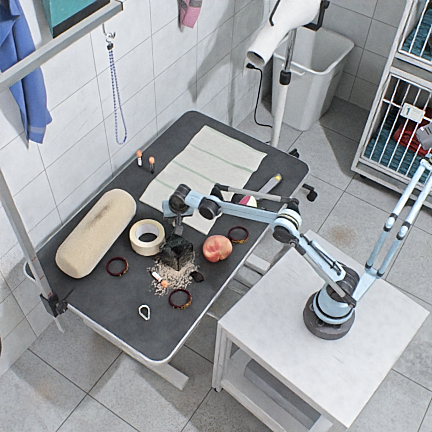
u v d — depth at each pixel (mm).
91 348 2178
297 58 3100
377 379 1519
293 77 2798
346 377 1520
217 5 2196
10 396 2029
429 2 2432
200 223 1832
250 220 1856
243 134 2129
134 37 1806
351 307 1422
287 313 1646
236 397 1952
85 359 2146
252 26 2598
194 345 2209
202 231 1810
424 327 2301
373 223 2660
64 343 2185
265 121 3105
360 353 1569
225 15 2300
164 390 2081
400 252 2553
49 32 1448
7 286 1840
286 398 1830
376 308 1669
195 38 2172
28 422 1970
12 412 1990
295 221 1394
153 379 2107
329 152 2966
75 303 1622
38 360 2131
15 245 1774
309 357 1556
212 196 1539
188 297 1655
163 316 1609
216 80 2538
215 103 2655
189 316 1613
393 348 1583
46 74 1520
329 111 3190
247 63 2743
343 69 3117
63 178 1840
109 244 1687
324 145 3000
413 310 1668
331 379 1515
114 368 2128
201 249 1771
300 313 1648
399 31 2083
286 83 2238
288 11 1850
